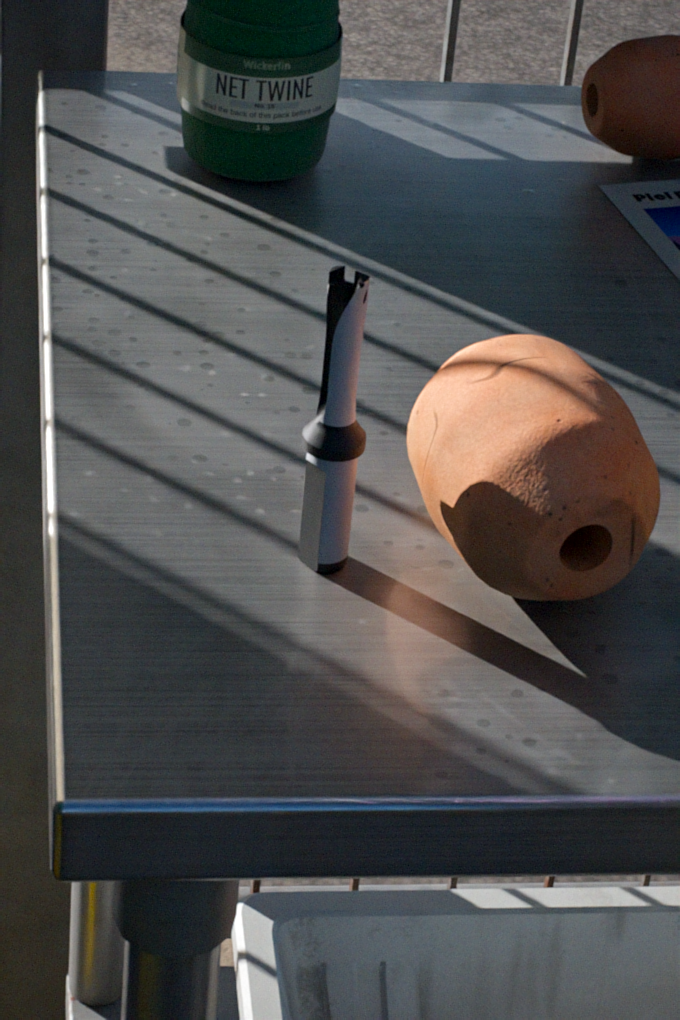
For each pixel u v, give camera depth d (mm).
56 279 1197
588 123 1345
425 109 1389
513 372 985
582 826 919
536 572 964
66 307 1176
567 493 951
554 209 1302
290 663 966
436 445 988
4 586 1626
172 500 1051
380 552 1032
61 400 1108
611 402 985
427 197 1301
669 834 925
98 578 1001
